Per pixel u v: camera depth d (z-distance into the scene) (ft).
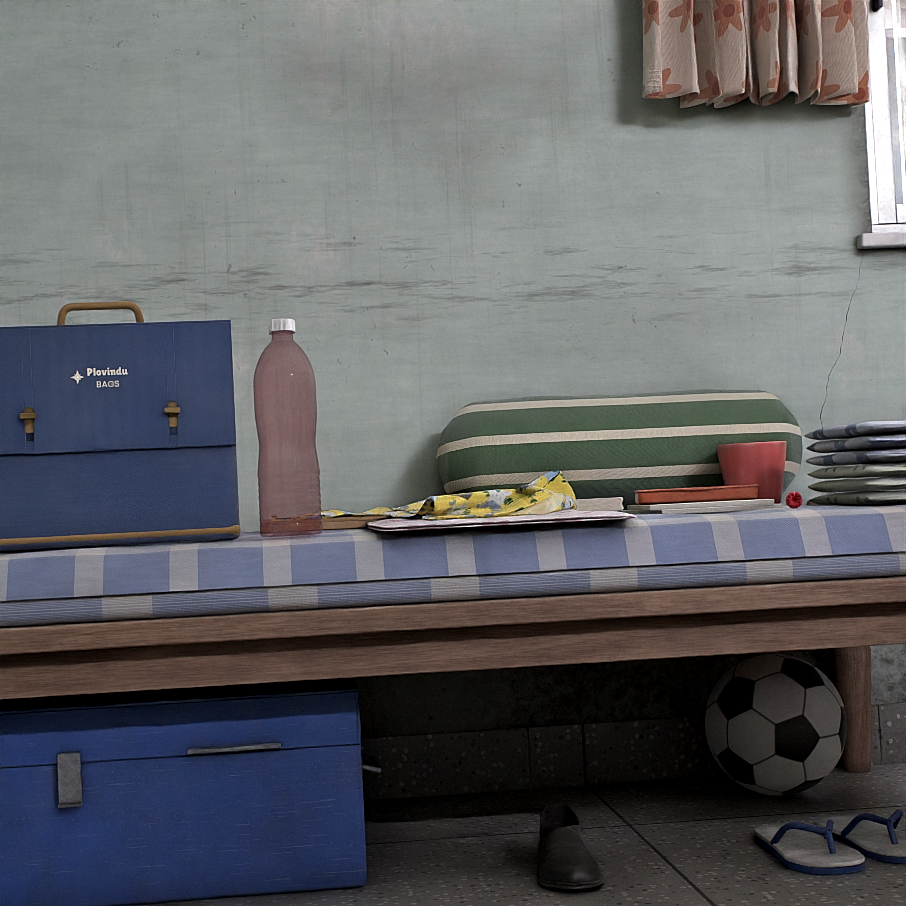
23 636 6.037
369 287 8.696
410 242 8.728
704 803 8.006
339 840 6.580
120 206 8.577
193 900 6.527
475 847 7.253
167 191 8.605
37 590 6.101
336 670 6.274
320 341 8.659
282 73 8.693
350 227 8.696
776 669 7.976
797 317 8.937
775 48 8.601
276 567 6.219
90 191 8.564
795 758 7.825
